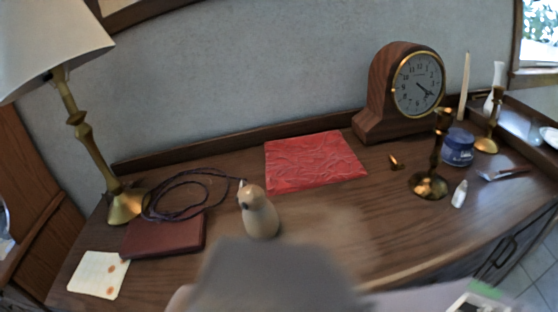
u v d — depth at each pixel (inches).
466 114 21.59
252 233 14.20
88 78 20.69
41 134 23.22
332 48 21.79
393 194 15.56
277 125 24.68
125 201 19.20
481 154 16.23
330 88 24.16
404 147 19.97
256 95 24.04
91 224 19.19
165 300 11.82
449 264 10.00
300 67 22.73
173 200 20.30
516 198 11.19
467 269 13.47
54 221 24.39
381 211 14.58
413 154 18.80
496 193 12.35
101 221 19.37
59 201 25.99
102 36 12.73
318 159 21.00
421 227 12.55
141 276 13.52
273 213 14.14
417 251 11.29
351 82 23.89
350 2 19.19
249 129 26.11
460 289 2.52
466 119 21.64
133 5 16.80
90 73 20.44
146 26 18.92
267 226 13.91
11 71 8.04
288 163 21.42
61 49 9.71
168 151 25.14
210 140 24.97
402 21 20.16
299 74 23.13
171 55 20.87
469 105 22.40
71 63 16.69
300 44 21.43
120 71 20.95
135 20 17.62
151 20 18.68
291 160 21.75
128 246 14.97
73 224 28.08
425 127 20.63
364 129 20.78
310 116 25.81
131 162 25.46
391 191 15.86
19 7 7.29
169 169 25.34
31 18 7.99
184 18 19.06
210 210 18.28
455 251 10.33
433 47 21.69
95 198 29.85
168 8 17.53
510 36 19.91
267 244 2.30
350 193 16.75
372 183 17.07
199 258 14.36
